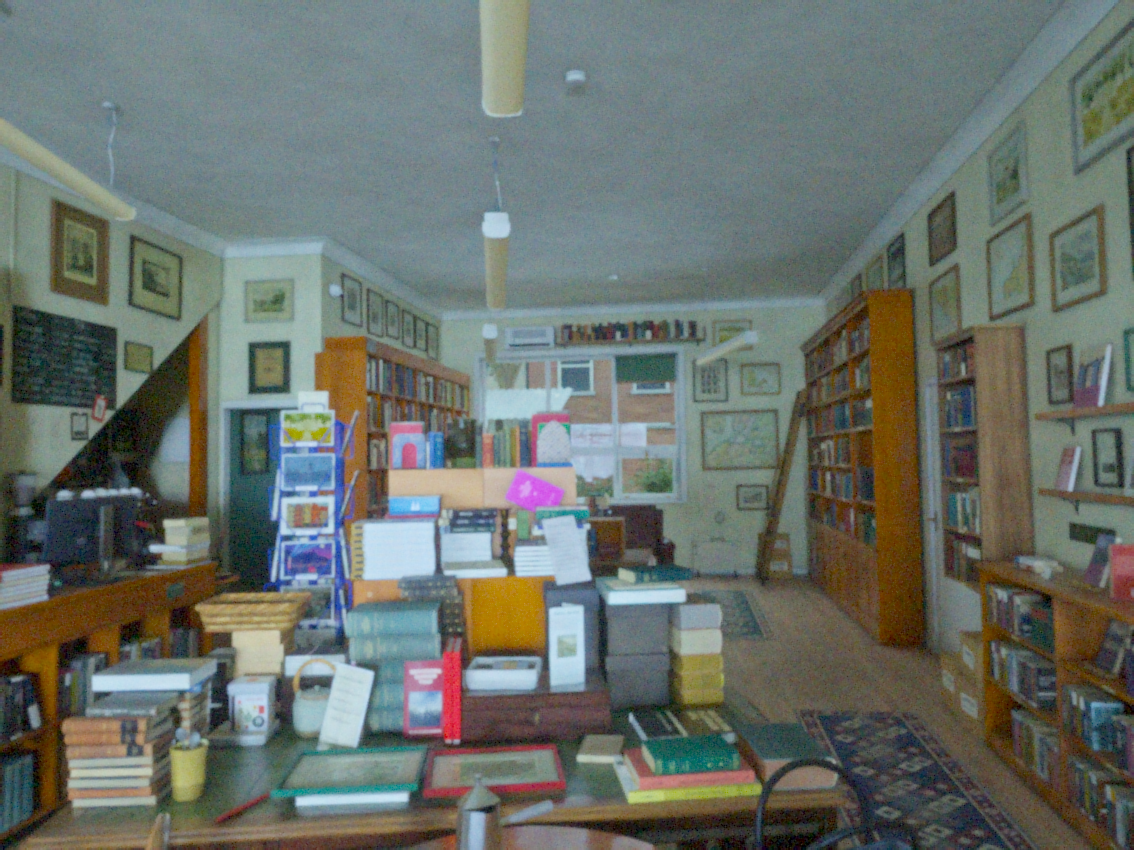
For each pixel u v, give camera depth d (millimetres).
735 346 7531
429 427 8971
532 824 1739
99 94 4436
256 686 2216
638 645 2452
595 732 2192
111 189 4480
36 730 3389
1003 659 4011
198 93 4442
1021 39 3998
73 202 5695
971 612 5421
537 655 2640
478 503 3167
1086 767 3221
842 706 4906
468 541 2895
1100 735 3116
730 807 1776
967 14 3761
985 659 4201
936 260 5904
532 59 4122
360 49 3995
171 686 1965
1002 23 3845
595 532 6342
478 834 1455
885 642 6428
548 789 1825
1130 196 3366
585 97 4567
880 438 6505
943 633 6007
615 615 2444
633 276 9124
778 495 9507
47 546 3682
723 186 6116
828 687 5309
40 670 3494
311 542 2973
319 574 2956
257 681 2236
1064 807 3348
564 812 1752
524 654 2637
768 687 5330
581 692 2194
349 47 3974
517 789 1818
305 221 6840
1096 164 3673
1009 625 3927
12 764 3276
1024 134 4417
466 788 1805
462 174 5770
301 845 1715
